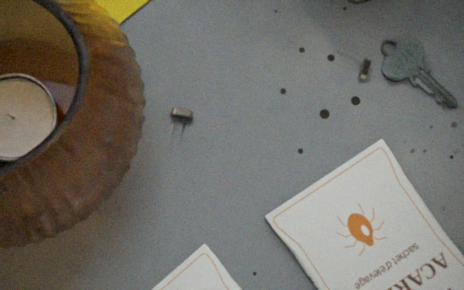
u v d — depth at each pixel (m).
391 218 0.511
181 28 0.540
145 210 0.521
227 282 0.507
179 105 0.532
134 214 0.521
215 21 0.540
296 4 0.541
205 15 0.541
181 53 0.537
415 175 0.521
